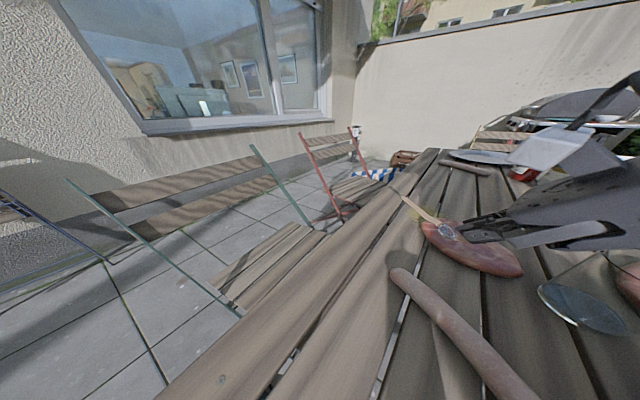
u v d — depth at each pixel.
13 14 0.635
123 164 1.005
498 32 1.601
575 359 0.157
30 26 0.665
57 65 0.737
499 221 0.171
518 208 0.144
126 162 1.012
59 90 0.762
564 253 0.268
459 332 0.159
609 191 0.103
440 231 0.239
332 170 2.478
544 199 0.135
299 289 0.218
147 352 0.644
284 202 1.652
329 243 0.291
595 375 0.149
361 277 0.232
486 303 0.203
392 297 0.208
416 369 0.151
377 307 0.198
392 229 0.323
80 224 0.968
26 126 0.737
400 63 2.094
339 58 2.038
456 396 0.137
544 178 0.466
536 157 0.118
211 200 0.475
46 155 0.801
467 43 1.734
